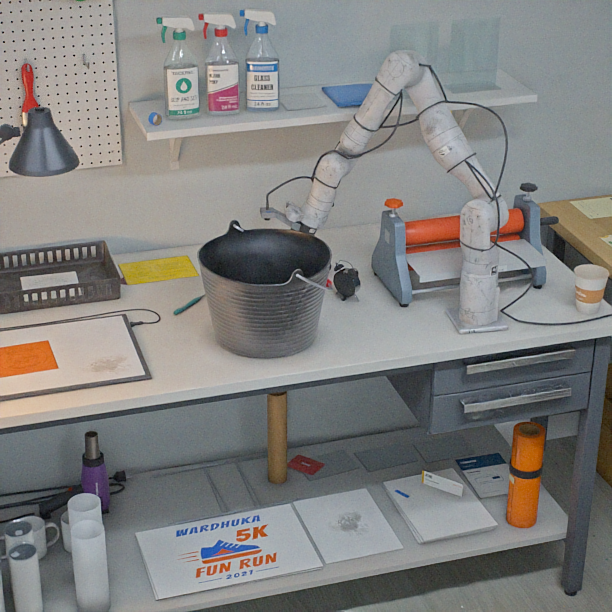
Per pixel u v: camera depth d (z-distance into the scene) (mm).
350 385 4317
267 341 3267
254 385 3230
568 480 4431
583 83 4088
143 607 3550
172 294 3626
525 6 3919
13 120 3596
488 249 3344
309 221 3560
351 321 3489
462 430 4329
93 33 3558
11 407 3105
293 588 3641
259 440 4306
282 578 3659
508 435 4591
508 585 3949
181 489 4032
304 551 3752
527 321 3476
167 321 3486
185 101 3536
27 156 2917
